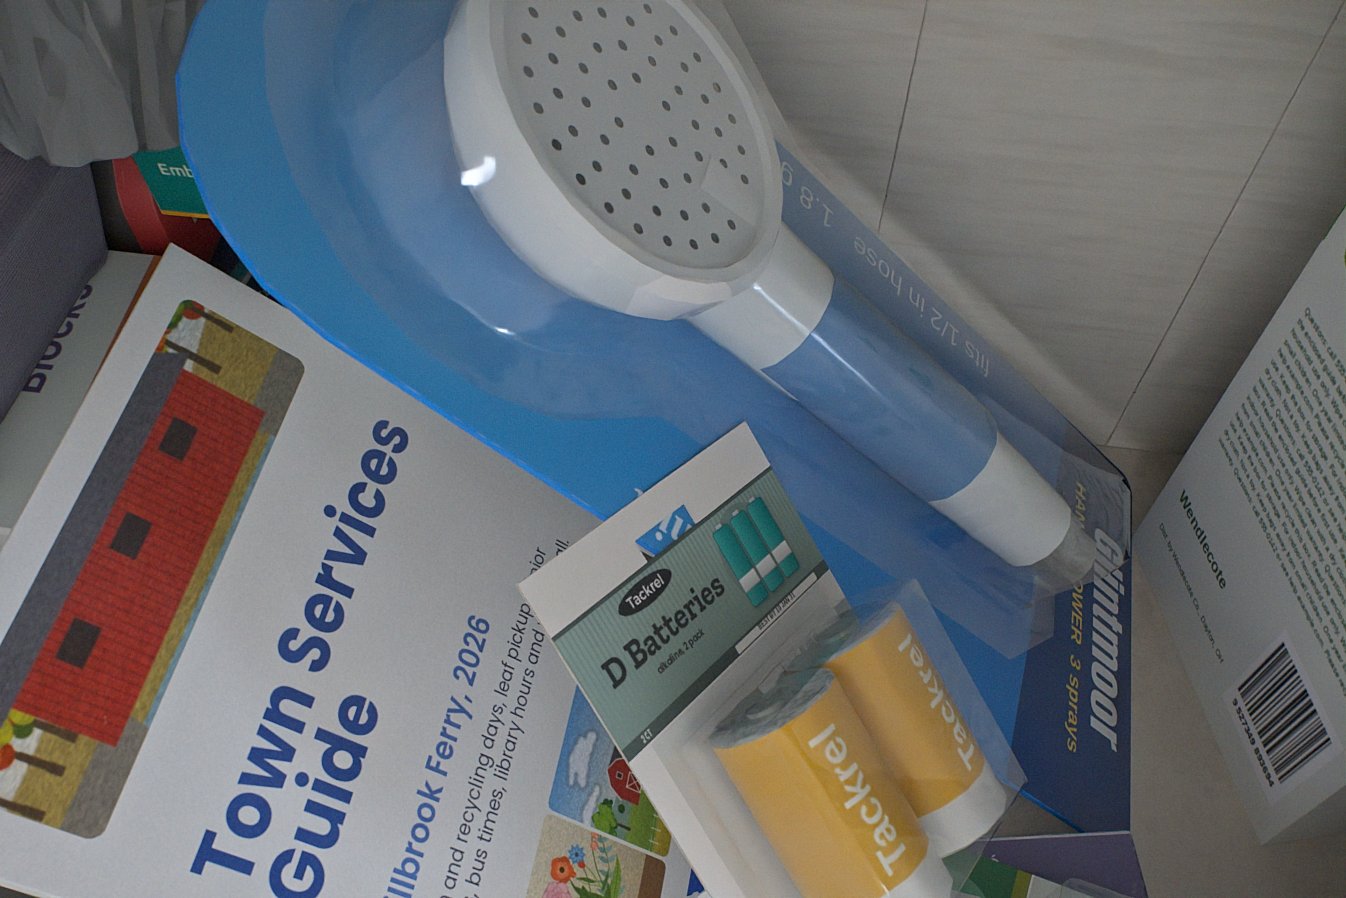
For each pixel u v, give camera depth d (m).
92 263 0.341
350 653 0.332
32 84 0.261
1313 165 0.362
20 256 0.297
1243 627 0.395
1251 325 0.420
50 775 0.278
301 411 0.348
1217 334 0.426
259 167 0.243
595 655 0.268
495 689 0.356
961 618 0.369
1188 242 0.394
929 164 0.384
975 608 0.375
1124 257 0.403
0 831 0.268
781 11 0.347
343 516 0.345
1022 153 0.375
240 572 0.321
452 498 0.369
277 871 0.301
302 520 0.337
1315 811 0.374
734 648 0.298
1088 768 0.396
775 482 0.325
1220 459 0.395
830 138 0.381
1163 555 0.440
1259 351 0.365
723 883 0.276
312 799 0.313
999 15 0.337
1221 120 0.354
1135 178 0.376
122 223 0.347
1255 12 0.325
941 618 0.362
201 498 0.321
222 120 0.240
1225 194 0.376
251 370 0.343
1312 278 0.336
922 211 0.400
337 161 0.256
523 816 0.348
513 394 0.272
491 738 0.350
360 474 0.353
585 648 0.266
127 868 0.281
